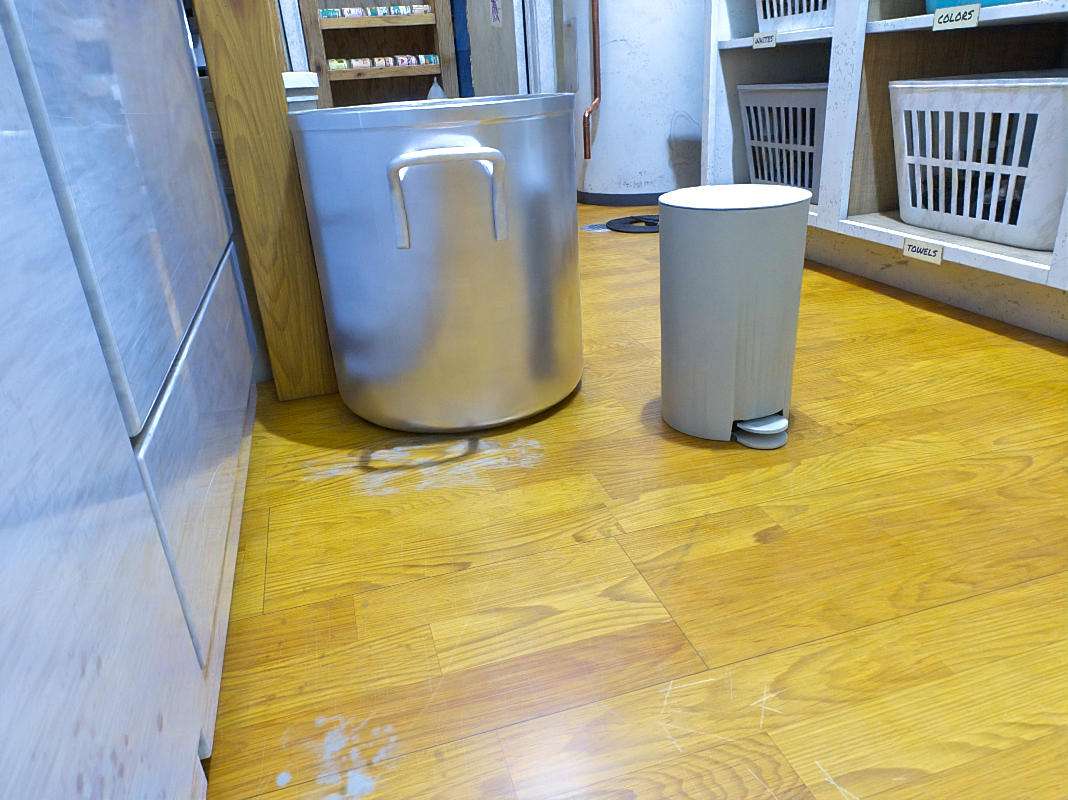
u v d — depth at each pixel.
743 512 0.768
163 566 0.401
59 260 0.325
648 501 0.800
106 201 0.415
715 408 0.901
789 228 0.820
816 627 0.606
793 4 1.613
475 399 0.944
